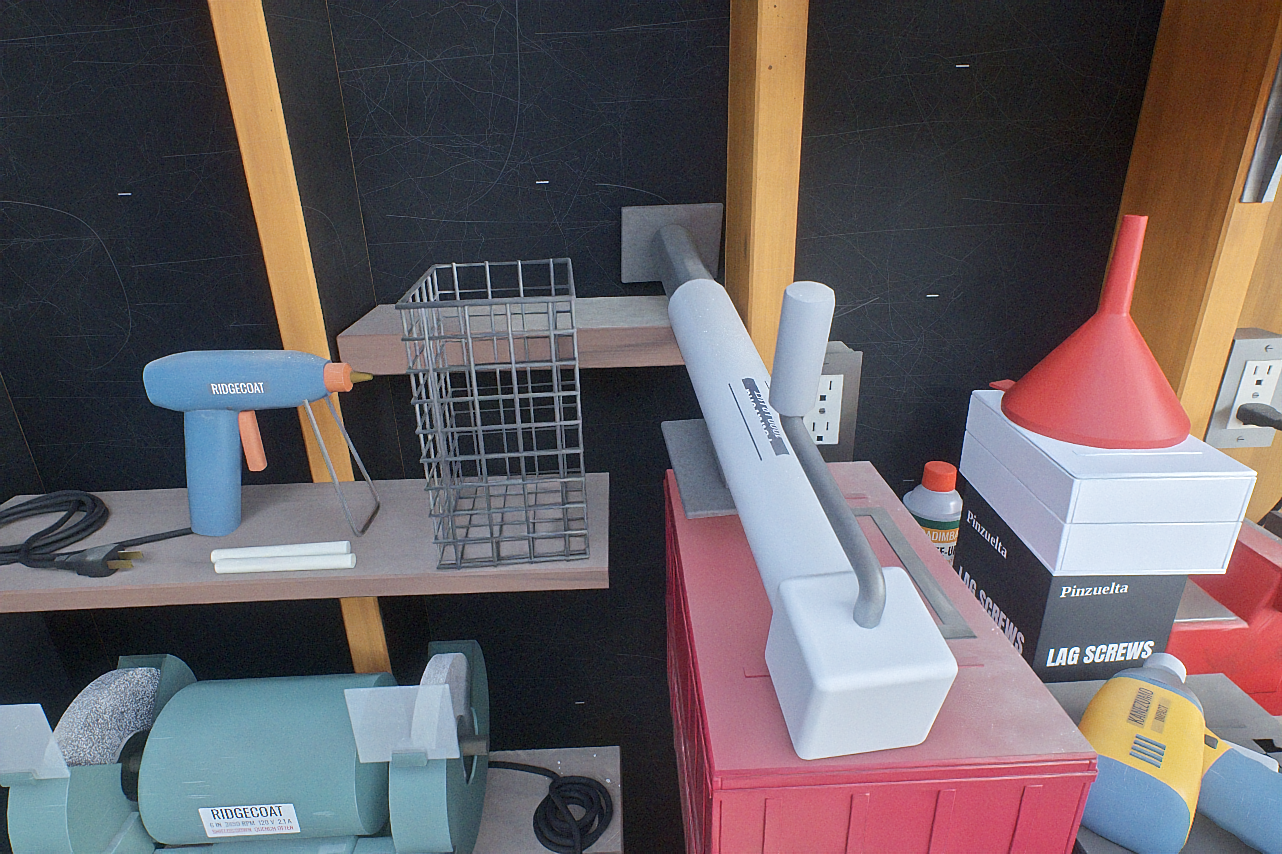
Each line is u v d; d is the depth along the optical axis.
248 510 0.625
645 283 0.751
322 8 0.637
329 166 0.639
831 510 0.336
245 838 0.561
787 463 0.409
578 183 0.711
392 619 0.765
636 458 0.826
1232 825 0.388
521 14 0.655
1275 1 0.559
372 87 0.673
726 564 0.484
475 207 0.716
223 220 0.713
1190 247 0.650
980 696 0.367
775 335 0.634
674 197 0.719
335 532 0.586
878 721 0.315
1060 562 0.505
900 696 0.305
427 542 0.569
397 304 0.453
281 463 0.813
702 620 0.430
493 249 0.732
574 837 0.665
